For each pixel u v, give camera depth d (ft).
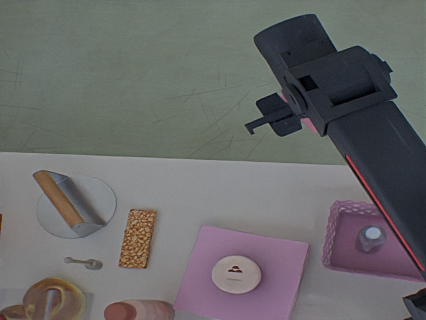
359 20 5.537
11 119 5.847
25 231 3.125
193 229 2.943
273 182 2.966
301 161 5.044
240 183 2.999
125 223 3.030
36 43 6.208
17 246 3.096
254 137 5.230
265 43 1.666
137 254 2.896
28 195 3.216
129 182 3.127
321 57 1.593
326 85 1.395
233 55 5.649
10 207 3.206
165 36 5.910
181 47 5.812
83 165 3.228
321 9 5.676
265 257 2.649
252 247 2.680
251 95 5.421
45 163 3.282
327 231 2.600
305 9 5.713
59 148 5.588
